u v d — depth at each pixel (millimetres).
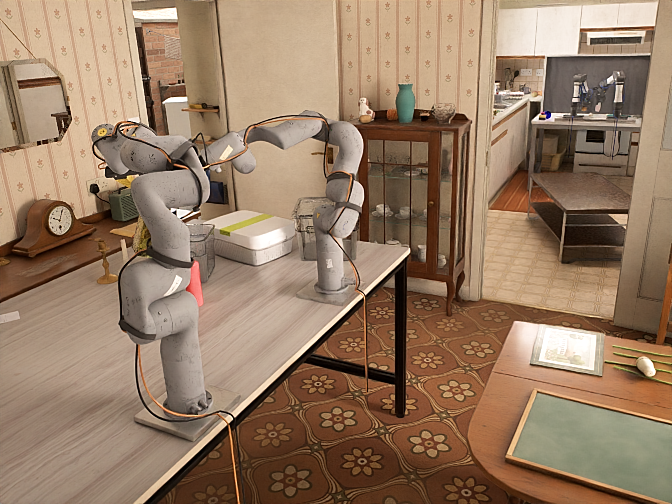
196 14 4278
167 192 1292
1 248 2733
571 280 4296
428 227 3663
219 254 2565
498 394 1748
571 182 5180
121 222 3192
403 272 2580
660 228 3312
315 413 2916
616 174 7122
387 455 2608
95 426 1472
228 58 4056
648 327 3505
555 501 1349
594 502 1342
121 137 1590
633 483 1382
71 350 1839
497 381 1812
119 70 3277
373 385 3126
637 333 3534
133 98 3395
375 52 3780
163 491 1323
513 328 2123
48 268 2582
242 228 2481
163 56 7283
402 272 2582
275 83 3972
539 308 3892
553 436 1550
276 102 4017
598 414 1629
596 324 3659
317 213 2057
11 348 1865
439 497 2363
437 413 2878
